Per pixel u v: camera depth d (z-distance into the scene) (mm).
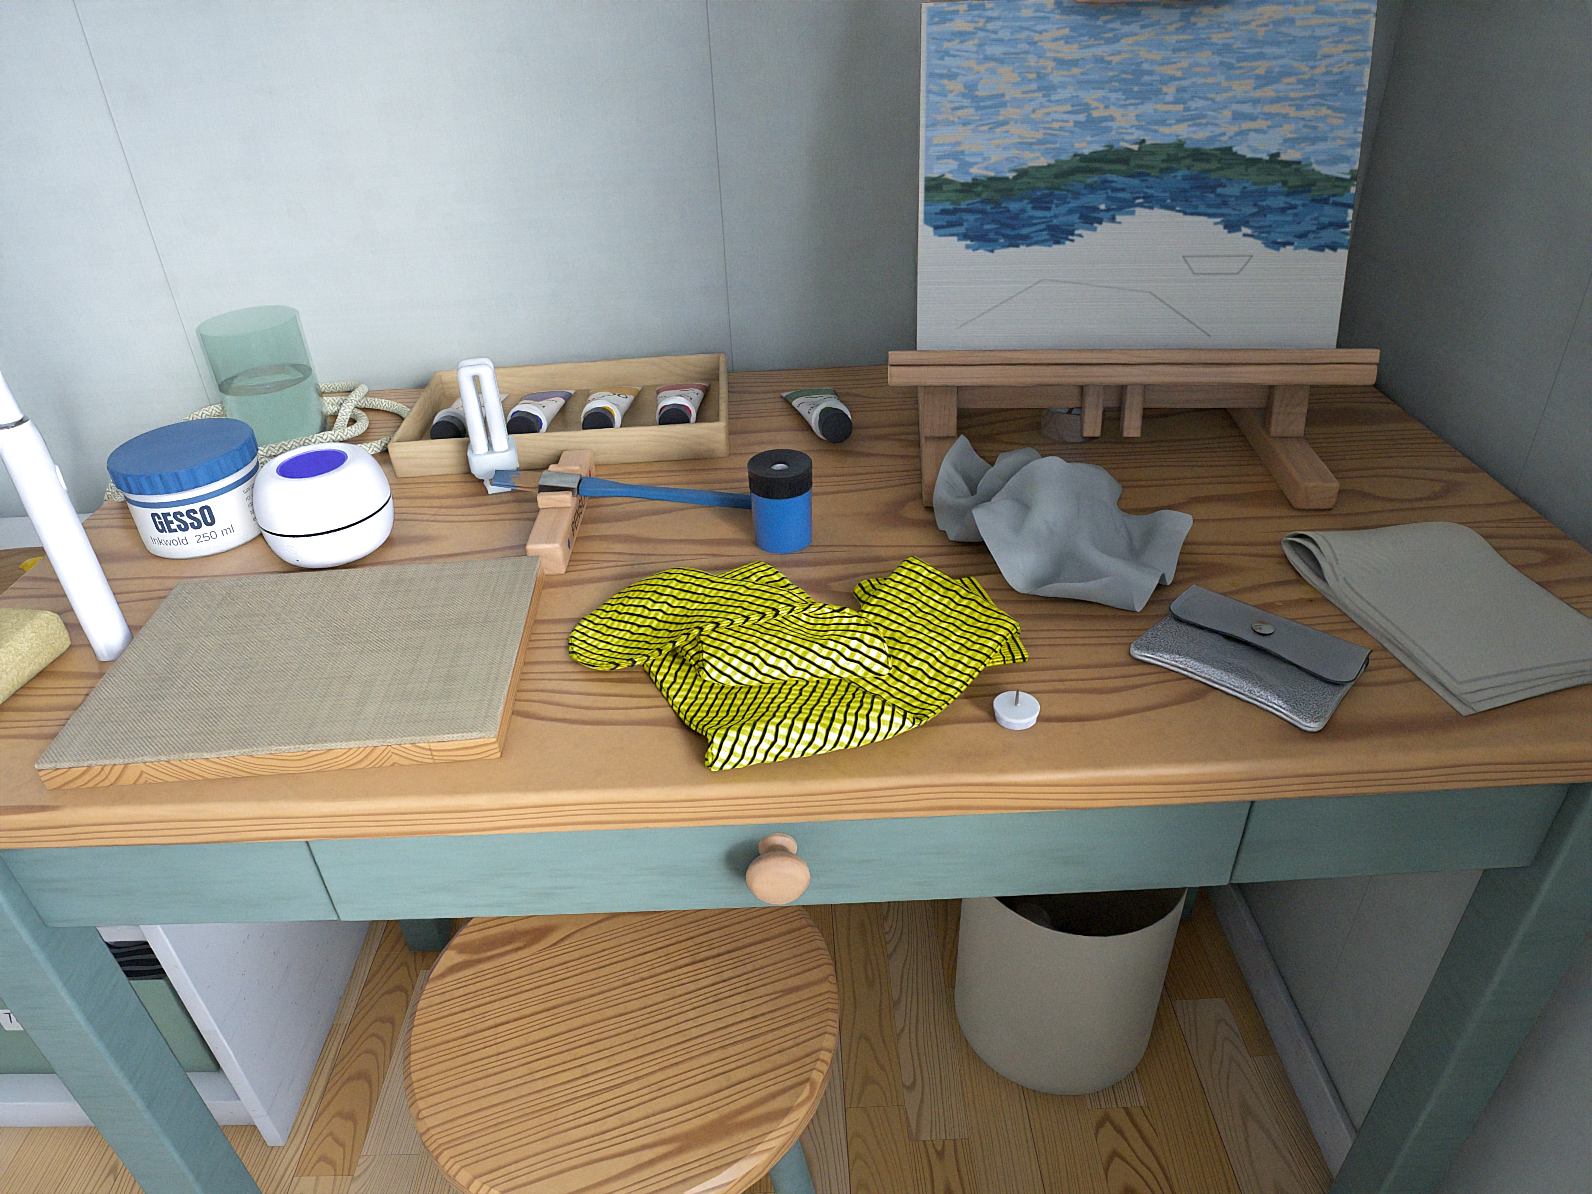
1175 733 529
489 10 846
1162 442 822
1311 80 677
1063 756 519
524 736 551
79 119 883
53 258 947
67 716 582
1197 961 1270
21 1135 1133
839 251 958
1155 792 516
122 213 927
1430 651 564
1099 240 722
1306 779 513
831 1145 1097
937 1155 1082
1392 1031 942
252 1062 1062
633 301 980
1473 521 697
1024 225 724
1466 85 778
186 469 696
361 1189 1074
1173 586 645
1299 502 716
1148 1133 1090
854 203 935
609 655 597
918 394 887
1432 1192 800
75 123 885
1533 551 661
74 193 917
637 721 557
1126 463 793
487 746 531
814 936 772
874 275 970
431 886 603
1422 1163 775
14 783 534
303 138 897
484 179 918
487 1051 701
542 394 934
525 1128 653
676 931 782
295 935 1170
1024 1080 1135
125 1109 711
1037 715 537
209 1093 1087
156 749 526
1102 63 687
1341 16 663
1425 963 887
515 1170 630
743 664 555
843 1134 1106
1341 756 509
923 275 741
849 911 1363
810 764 522
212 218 931
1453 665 553
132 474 691
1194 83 685
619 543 723
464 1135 651
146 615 670
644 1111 660
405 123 892
